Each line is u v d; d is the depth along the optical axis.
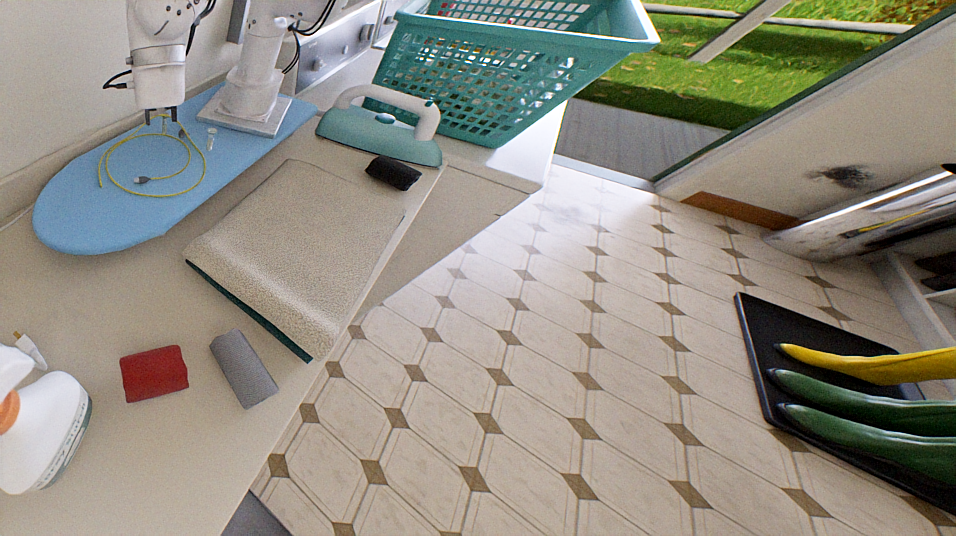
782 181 1.474
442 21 0.638
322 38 0.915
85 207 0.535
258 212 0.557
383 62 0.764
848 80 1.299
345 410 1.102
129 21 0.370
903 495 0.890
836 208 1.354
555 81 0.589
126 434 0.368
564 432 1.028
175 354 0.382
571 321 1.283
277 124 0.672
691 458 0.968
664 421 1.036
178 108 0.778
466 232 0.768
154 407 0.387
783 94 2.408
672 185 1.706
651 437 1.008
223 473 0.339
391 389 1.141
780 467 0.944
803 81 2.551
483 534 0.876
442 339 1.258
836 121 1.322
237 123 0.683
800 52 2.912
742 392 1.082
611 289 1.374
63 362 0.430
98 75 0.625
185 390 0.398
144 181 0.566
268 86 0.645
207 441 0.360
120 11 0.579
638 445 0.996
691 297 1.331
